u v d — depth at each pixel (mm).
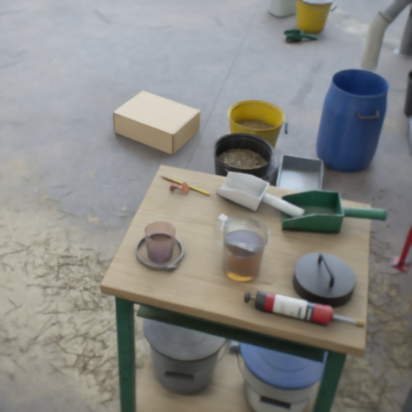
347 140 3134
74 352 2339
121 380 1771
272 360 1832
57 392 2203
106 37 4577
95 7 5032
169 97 3883
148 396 1990
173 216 1732
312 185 3179
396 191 3150
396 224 2947
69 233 2867
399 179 3231
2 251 2767
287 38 4528
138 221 1713
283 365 1818
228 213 1745
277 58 4335
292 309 1424
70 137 3509
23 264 2704
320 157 3318
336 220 1641
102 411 2144
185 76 4107
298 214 1706
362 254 1620
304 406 1926
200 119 3679
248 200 1725
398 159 3375
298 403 1858
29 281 2625
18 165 3287
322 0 4555
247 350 1860
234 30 4704
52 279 2635
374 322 2472
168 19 4855
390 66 4258
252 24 4798
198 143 3476
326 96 3173
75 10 4977
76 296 2561
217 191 1758
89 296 2562
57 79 4053
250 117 3405
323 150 3264
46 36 4578
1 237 2840
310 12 4571
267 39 4583
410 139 3482
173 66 4219
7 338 2383
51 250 2776
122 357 1705
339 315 1455
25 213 2976
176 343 1878
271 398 1792
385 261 2748
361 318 1449
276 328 1425
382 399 2195
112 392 2200
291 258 1605
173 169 1908
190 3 5124
